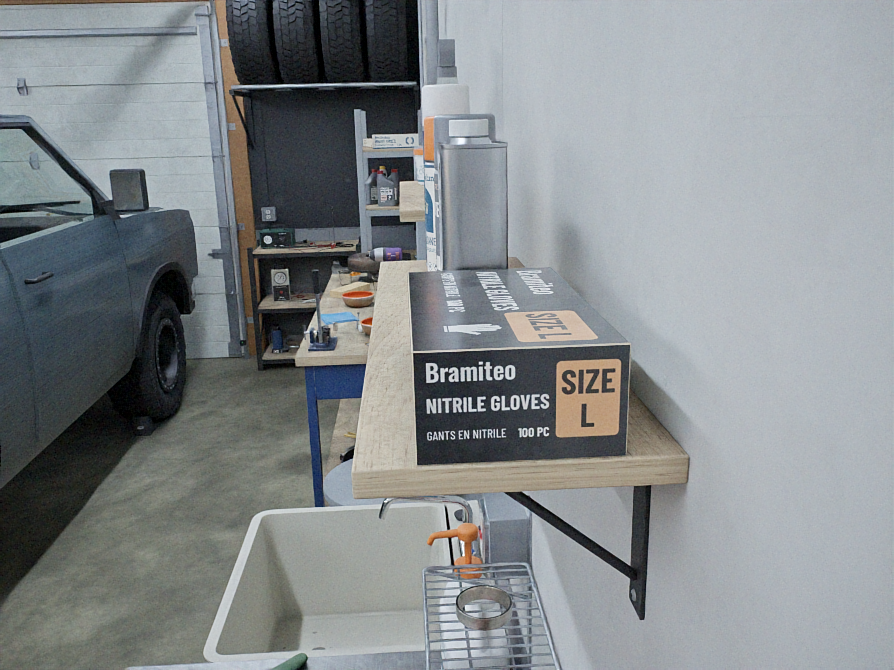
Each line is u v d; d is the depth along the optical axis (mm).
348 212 6117
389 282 972
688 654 472
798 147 318
